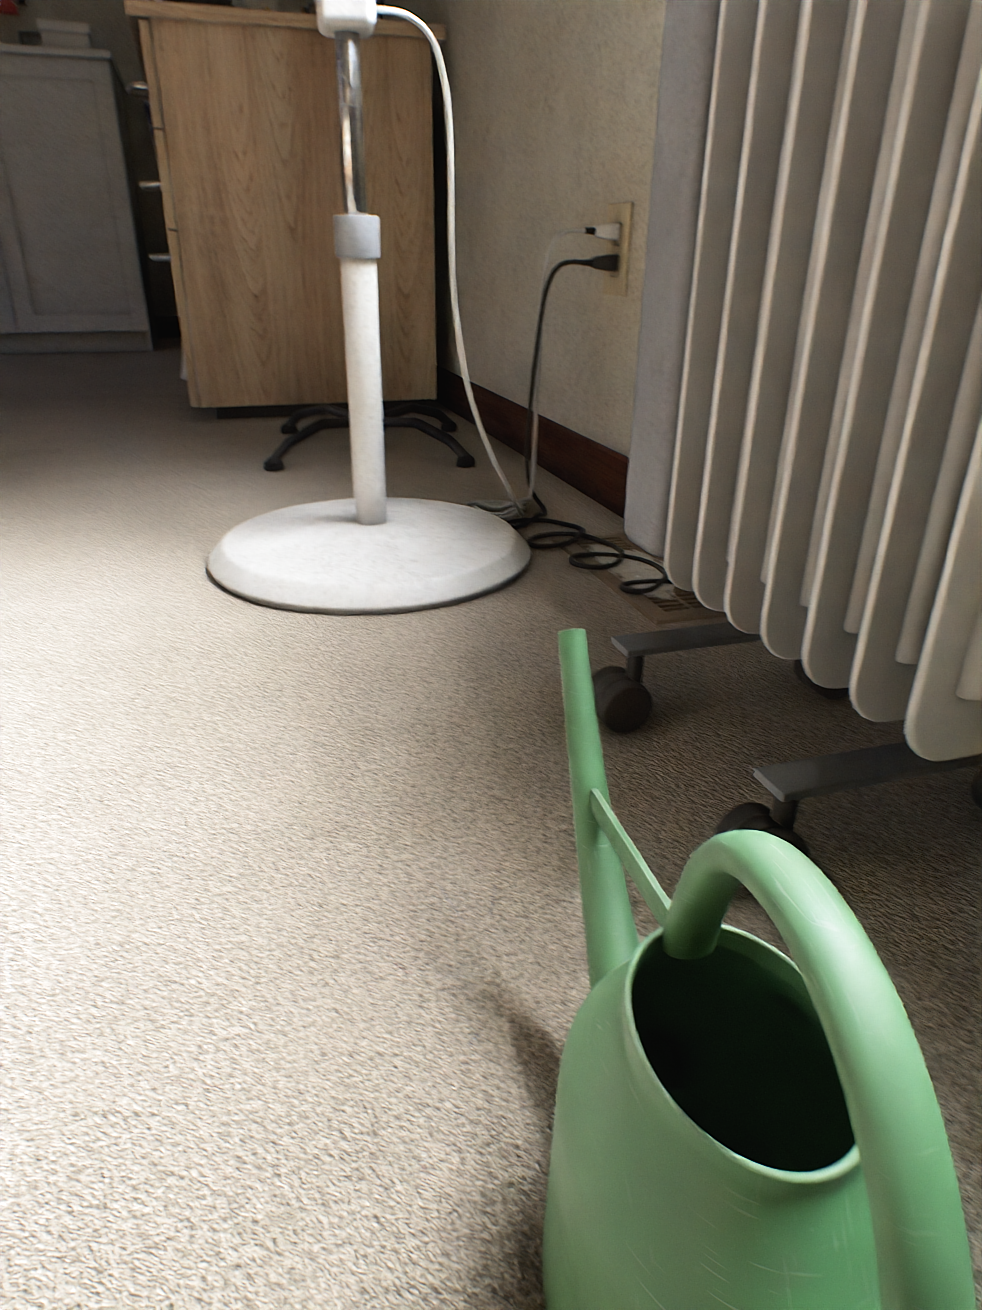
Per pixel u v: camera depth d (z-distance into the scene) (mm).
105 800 606
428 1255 334
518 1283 326
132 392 2275
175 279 1777
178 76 1639
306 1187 358
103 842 563
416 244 1885
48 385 2372
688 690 766
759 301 569
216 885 526
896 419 472
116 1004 443
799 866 219
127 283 3023
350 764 651
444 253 2005
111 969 465
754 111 517
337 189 1796
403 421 1590
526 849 561
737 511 582
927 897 523
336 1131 381
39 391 2274
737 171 574
